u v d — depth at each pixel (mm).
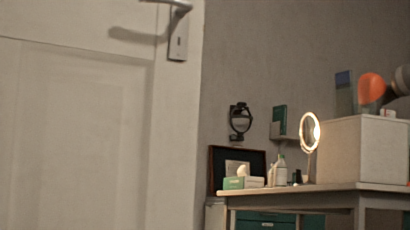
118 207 1578
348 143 3023
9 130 1484
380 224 4597
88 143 1561
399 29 6507
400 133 3039
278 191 3412
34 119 1521
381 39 6404
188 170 1656
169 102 1653
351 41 6260
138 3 1644
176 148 1648
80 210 1537
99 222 1553
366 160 2948
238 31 5799
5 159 1474
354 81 6225
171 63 1665
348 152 3016
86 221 1541
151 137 1624
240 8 5830
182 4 1618
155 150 1625
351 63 6233
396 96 3375
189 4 1626
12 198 1476
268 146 5797
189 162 1659
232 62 5745
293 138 5701
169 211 1624
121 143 1596
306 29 6075
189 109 1673
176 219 1630
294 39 6013
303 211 3736
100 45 1593
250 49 5826
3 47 1496
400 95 3272
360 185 2904
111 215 1567
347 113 3161
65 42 1558
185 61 1682
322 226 5262
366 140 2959
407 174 3033
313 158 5963
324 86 6087
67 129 1544
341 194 3051
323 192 3166
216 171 5477
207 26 5687
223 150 5553
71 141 1545
